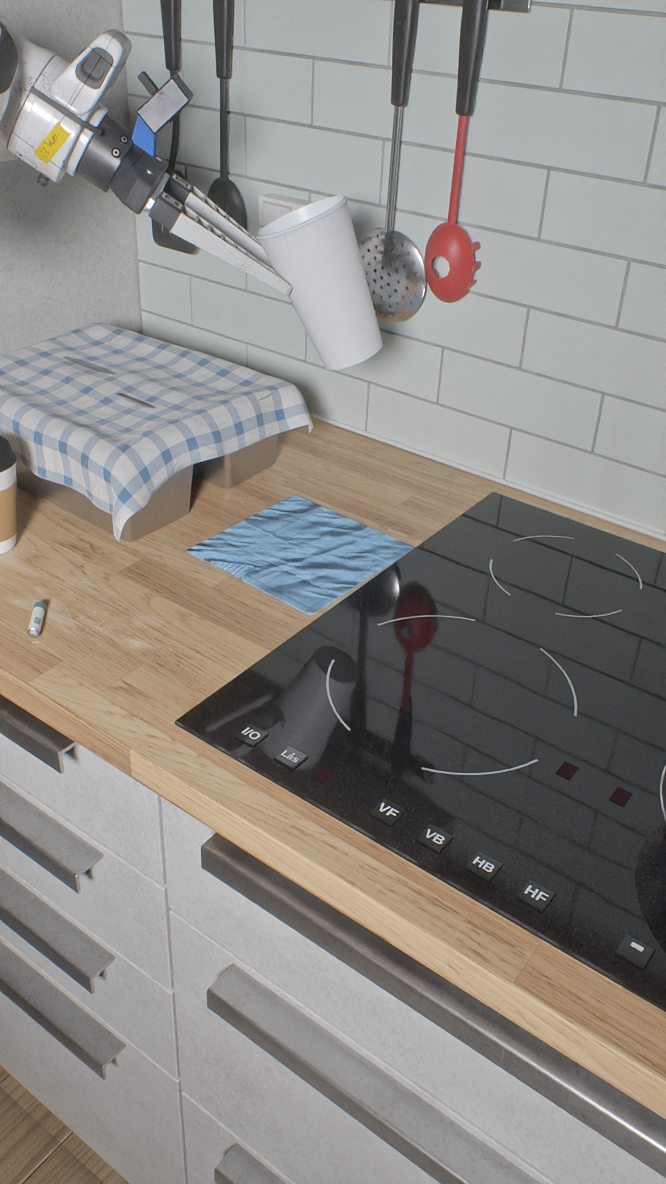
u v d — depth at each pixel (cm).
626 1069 58.7
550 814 73.6
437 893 67.7
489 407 115.8
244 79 117.6
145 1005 102.4
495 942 64.6
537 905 66.4
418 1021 74.0
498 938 64.9
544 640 91.8
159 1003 100.1
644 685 86.9
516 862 69.6
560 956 64.0
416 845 70.5
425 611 94.9
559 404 110.3
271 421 112.6
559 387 109.4
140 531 103.9
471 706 83.5
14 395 107.6
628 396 105.1
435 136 106.1
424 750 78.8
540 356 109.3
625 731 81.7
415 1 99.7
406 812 73.1
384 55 105.9
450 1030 66.1
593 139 96.5
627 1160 66.0
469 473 120.7
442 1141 75.3
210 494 113.4
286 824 72.4
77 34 120.7
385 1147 84.6
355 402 127.4
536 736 80.7
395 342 120.0
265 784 75.6
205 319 137.2
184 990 95.5
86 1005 112.6
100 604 94.4
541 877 68.6
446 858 69.7
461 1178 73.2
